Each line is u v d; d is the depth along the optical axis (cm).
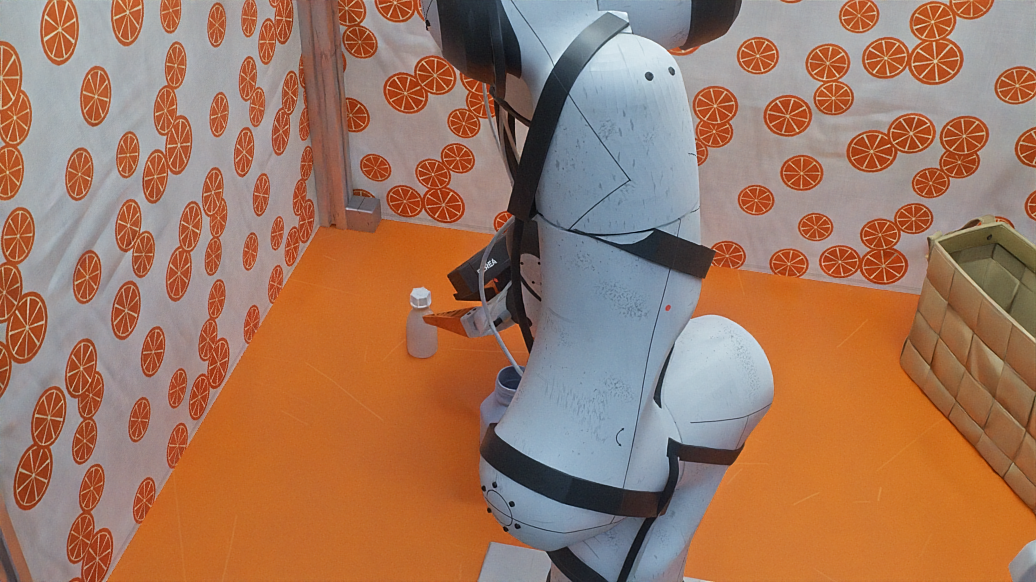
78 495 115.7
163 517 130.6
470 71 81.6
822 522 131.7
